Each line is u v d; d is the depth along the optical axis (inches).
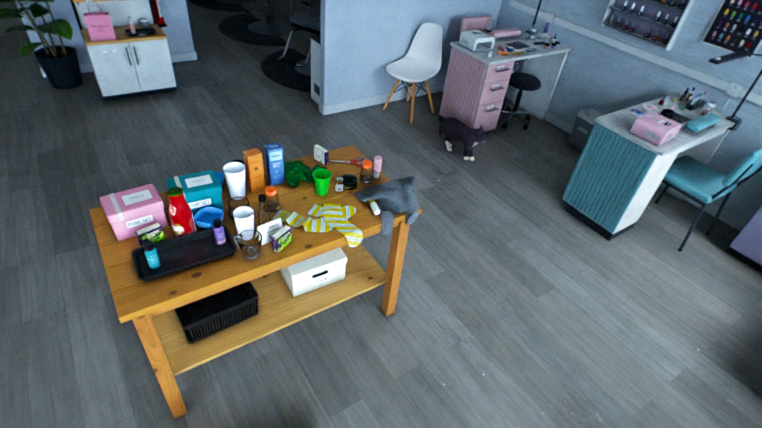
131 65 153.08
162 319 80.83
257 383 83.28
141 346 86.61
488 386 87.80
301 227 72.81
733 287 117.56
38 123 142.97
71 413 75.68
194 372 83.65
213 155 139.42
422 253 115.10
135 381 81.13
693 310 109.58
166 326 79.80
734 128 127.95
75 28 164.44
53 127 142.11
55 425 73.96
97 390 79.15
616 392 89.76
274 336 91.46
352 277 93.52
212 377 83.26
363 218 76.22
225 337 79.34
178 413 76.25
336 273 90.59
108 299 94.16
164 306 59.27
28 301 91.74
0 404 75.60
